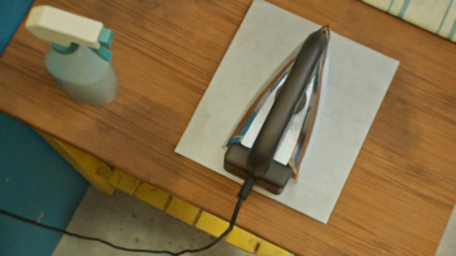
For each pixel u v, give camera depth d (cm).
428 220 90.8
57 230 125.3
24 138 119.9
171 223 173.9
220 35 96.8
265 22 96.8
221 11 97.7
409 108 94.6
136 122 93.5
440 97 95.1
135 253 171.9
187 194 91.2
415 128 93.9
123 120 93.5
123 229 173.3
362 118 93.5
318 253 89.5
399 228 90.5
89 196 175.2
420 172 92.4
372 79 94.9
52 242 167.0
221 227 145.9
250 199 91.1
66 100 94.1
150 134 93.1
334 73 95.1
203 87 94.9
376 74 95.1
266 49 95.8
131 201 175.1
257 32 96.4
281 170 83.9
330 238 90.0
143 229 173.4
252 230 90.2
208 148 92.1
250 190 84.3
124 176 148.3
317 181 91.3
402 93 95.1
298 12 97.9
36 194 139.5
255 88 94.3
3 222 128.8
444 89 95.4
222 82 94.5
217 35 96.8
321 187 91.1
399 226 90.6
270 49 95.8
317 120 89.9
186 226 173.7
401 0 97.2
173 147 92.7
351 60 95.6
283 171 83.9
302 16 97.7
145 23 97.1
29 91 94.3
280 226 90.3
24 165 125.8
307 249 89.6
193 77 95.2
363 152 93.0
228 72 94.8
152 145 92.7
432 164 92.7
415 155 93.0
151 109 94.0
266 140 78.9
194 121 93.0
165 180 91.6
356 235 90.2
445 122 94.2
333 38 96.3
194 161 91.9
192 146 92.2
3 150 113.6
